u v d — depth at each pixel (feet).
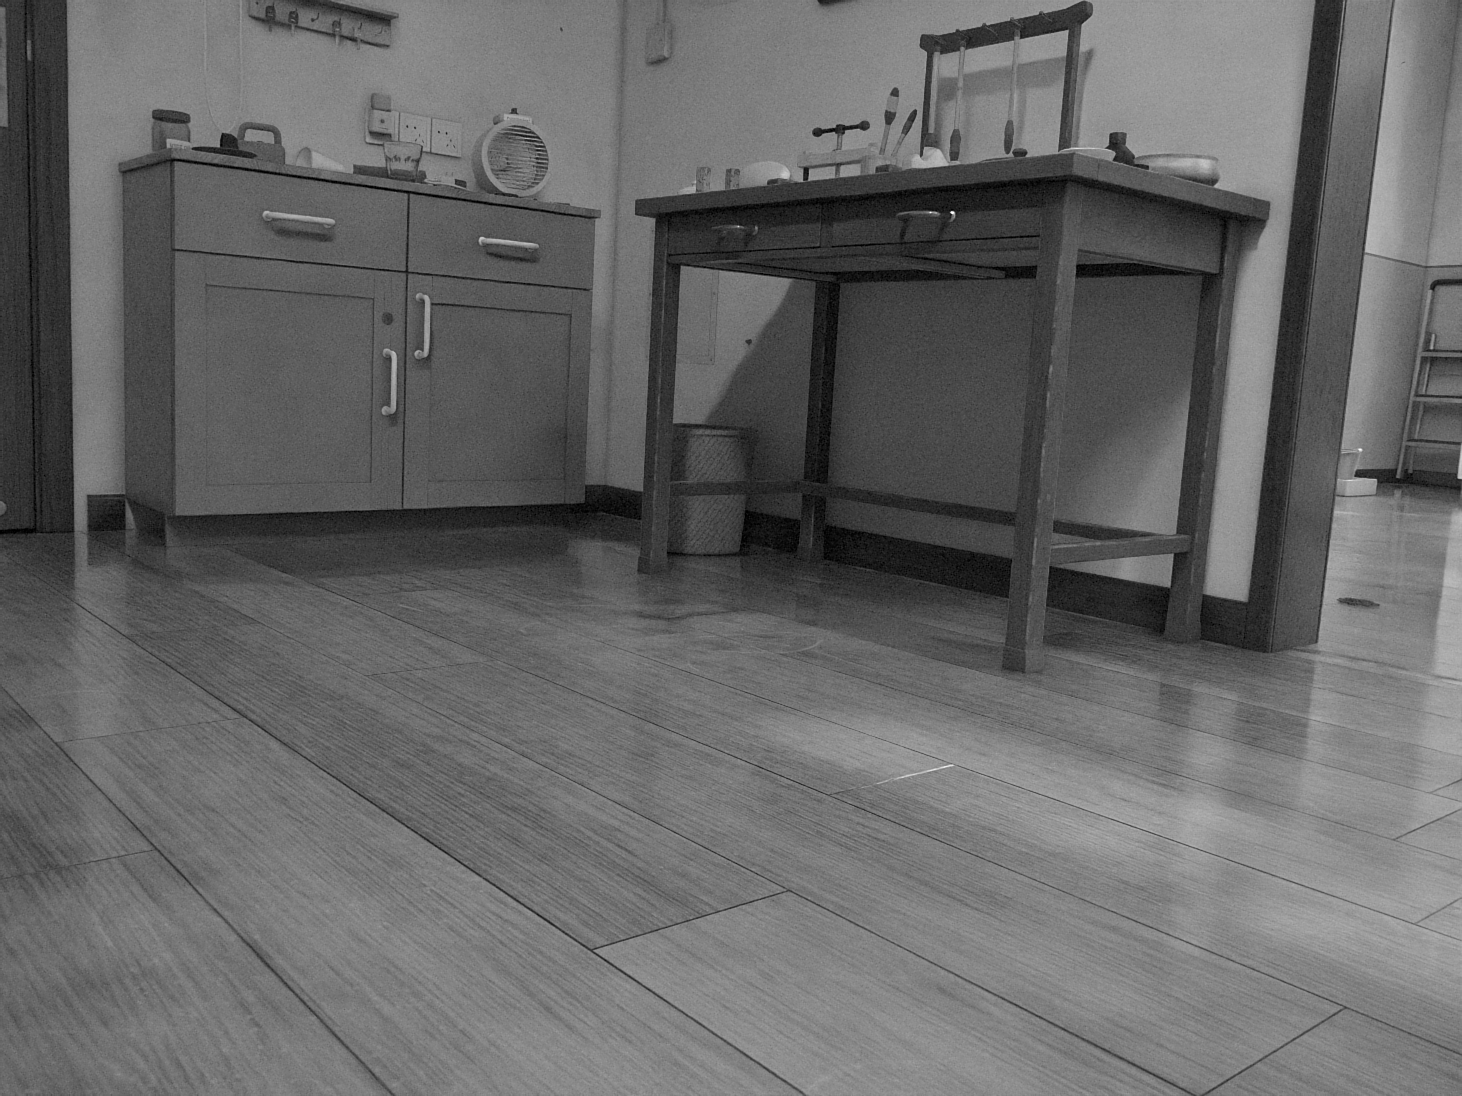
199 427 8.565
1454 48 22.495
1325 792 4.690
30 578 7.383
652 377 8.589
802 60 9.841
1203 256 6.942
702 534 9.701
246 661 5.741
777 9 10.027
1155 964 3.207
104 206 9.051
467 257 9.650
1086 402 8.043
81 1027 2.644
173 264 8.342
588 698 5.433
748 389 10.497
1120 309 7.828
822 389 9.506
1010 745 5.073
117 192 9.093
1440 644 7.737
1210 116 7.326
